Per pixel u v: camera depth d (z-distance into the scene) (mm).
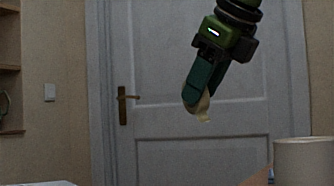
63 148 2203
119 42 2254
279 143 517
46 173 2065
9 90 1979
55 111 2162
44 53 2106
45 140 2076
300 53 1821
